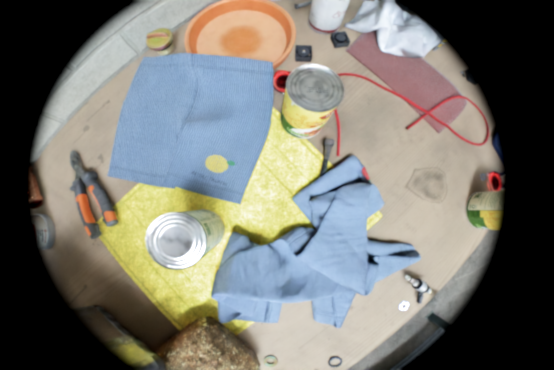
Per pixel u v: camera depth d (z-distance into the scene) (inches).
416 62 14.21
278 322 12.82
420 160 13.60
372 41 14.43
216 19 14.37
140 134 14.05
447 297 45.51
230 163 13.63
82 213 12.71
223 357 10.34
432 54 14.37
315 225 12.68
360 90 14.15
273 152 13.78
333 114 14.02
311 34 14.66
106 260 13.41
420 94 13.96
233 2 13.76
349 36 14.59
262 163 13.73
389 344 44.85
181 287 13.08
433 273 12.85
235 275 10.78
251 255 11.55
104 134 14.28
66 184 14.00
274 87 14.05
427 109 13.85
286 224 13.32
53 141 14.38
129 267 13.27
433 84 14.02
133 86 14.43
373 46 14.38
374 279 11.64
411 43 12.72
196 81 14.03
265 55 13.95
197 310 12.92
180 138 13.26
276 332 12.76
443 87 13.99
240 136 13.77
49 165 14.19
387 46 14.05
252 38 14.11
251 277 10.98
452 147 13.63
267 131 13.77
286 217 13.37
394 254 12.72
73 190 13.12
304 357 12.53
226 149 13.72
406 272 12.92
